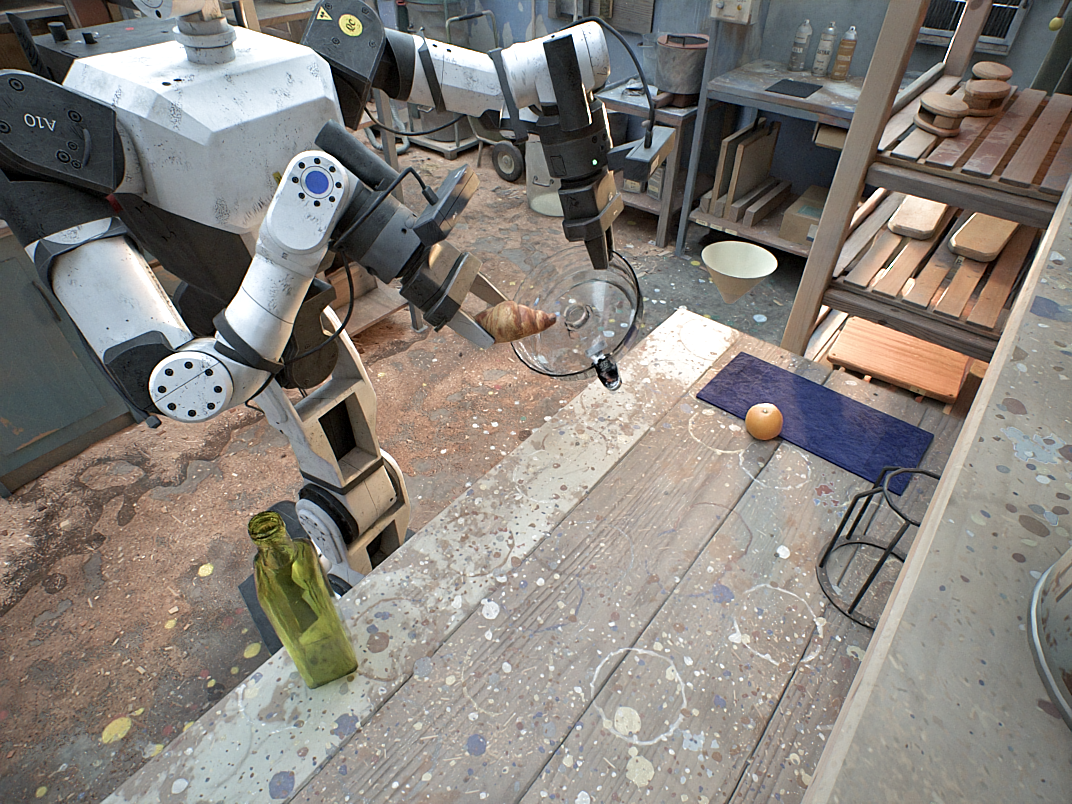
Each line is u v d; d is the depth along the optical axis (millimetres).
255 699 712
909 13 885
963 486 249
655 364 1183
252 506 2003
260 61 722
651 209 3255
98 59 687
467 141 4280
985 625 205
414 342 2674
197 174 681
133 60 693
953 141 1073
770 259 1082
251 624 1701
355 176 687
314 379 1013
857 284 1182
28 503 1993
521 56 720
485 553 862
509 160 3856
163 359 657
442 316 734
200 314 978
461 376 2507
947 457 1012
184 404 664
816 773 185
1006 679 191
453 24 4245
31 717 1514
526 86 730
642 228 3504
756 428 1009
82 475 2090
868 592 826
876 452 1012
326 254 901
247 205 737
